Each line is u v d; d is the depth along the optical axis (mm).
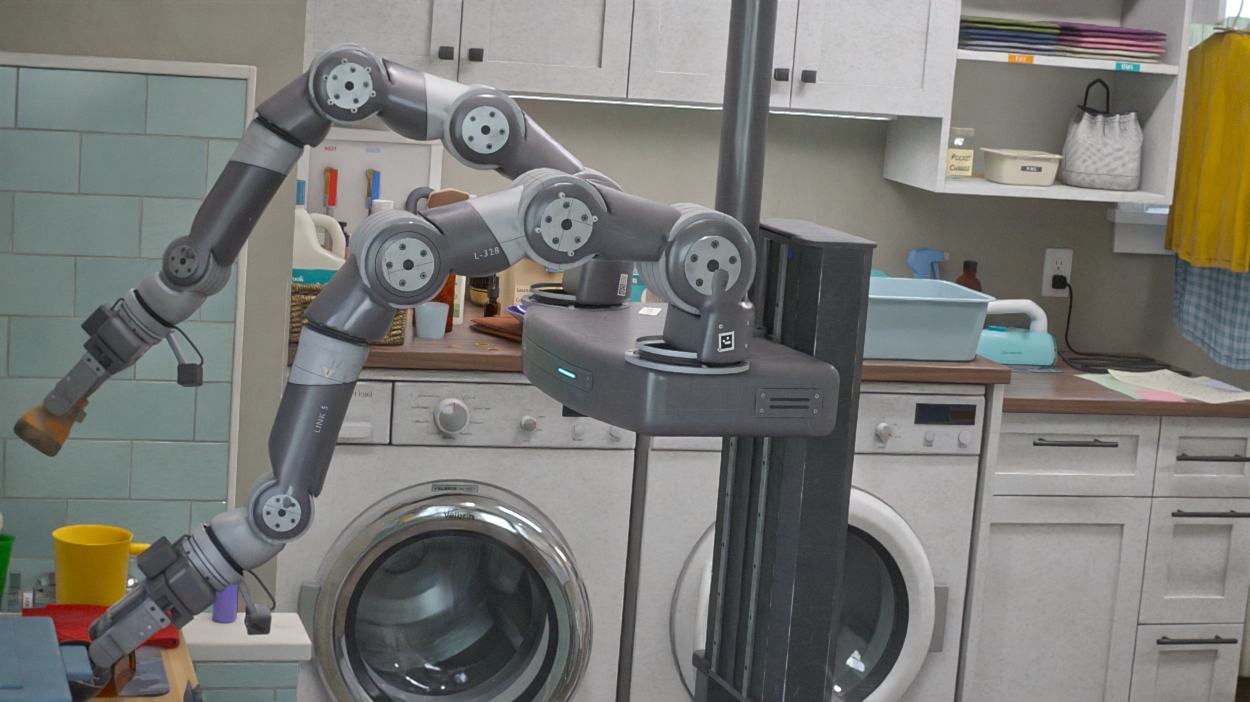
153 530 3805
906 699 4693
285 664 2898
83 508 3768
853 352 2571
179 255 2654
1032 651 4926
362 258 2264
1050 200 5407
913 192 5312
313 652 4307
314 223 4503
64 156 3664
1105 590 4948
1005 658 4911
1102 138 5162
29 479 3736
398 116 2661
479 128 2666
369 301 2268
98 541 2919
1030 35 5005
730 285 2361
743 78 2566
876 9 4871
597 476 4435
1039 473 4857
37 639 2060
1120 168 5171
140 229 3717
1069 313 5369
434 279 2280
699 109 5142
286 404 2287
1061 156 5123
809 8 4823
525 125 2705
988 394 4650
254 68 3714
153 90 3684
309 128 2645
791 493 2586
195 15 3691
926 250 5253
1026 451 4840
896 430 4578
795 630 2607
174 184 3718
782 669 2614
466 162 2682
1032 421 4823
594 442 4415
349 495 4311
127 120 3681
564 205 2298
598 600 4479
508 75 4678
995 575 4871
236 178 2648
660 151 5134
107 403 3749
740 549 2689
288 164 2663
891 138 5240
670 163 5145
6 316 3684
